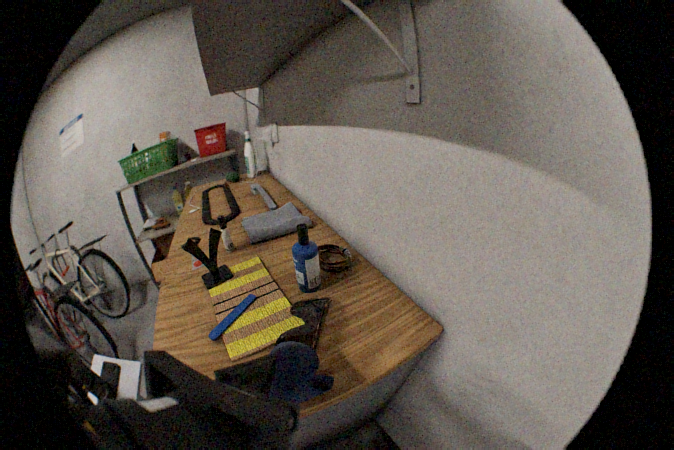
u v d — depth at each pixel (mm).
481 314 216
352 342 277
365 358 252
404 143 277
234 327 292
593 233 71
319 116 473
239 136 1591
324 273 415
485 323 210
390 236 366
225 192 869
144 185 1298
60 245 752
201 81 1202
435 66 181
